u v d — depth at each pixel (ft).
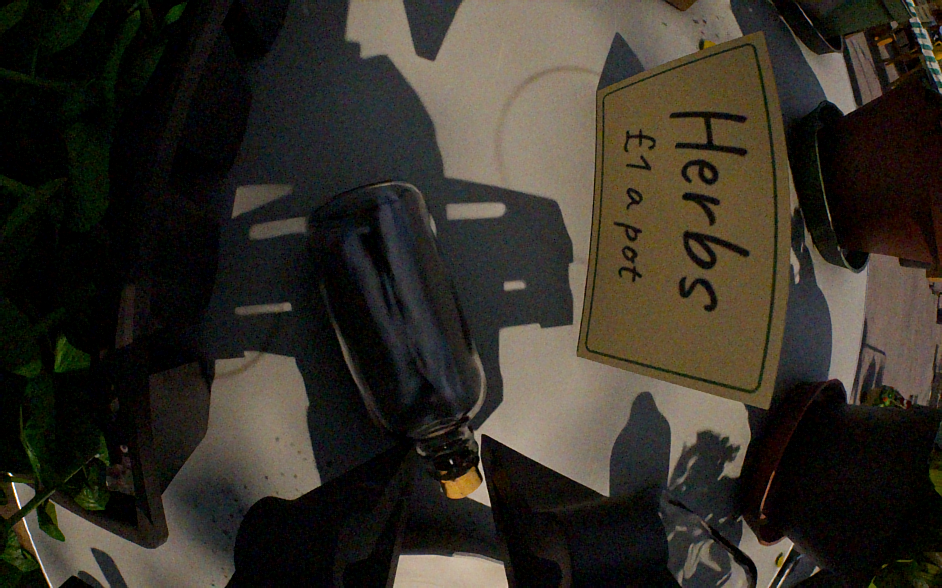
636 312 0.353
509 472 0.272
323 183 0.374
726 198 0.261
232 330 0.368
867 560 0.192
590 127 0.416
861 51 4.031
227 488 0.375
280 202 0.368
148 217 0.185
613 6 0.412
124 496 0.210
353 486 0.241
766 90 0.209
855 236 0.414
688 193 0.298
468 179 0.397
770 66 0.199
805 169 0.461
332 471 0.395
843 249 0.527
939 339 6.490
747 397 0.231
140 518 0.188
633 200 0.363
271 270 0.371
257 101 0.354
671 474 0.474
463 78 0.388
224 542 0.377
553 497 0.221
